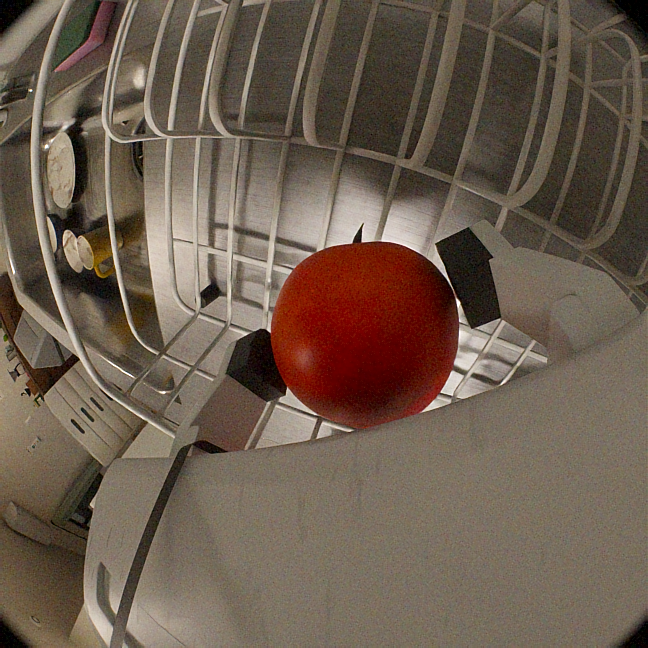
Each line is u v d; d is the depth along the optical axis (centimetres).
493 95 9.2
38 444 165.7
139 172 37.7
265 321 19.3
